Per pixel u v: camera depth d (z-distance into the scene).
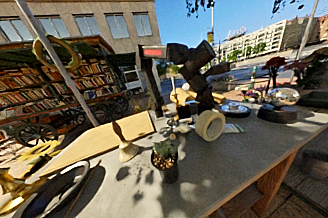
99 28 5.751
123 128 0.495
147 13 6.427
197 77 0.261
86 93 2.282
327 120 0.260
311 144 0.800
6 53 1.236
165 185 0.196
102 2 5.453
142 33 6.724
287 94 0.265
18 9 4.555
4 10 4.431
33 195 0.210
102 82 2.288
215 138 0.288
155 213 0.158
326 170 0.530
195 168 0.216
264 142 0.239
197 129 0.276
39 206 0.203
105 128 0.556
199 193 0.170
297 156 0.736
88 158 0.331
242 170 0.190
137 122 0.531
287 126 0.272
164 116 0.535
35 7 4.707
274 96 0.286
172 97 0.703
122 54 2.230
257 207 0.553
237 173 0.186
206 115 0.261
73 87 0.720
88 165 0.257
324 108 0.402
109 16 5.855
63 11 5.057
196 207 0.153
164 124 0.464
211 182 0.182
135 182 0.216
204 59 0.217
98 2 5.398
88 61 2.277
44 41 0.597
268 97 0.302
